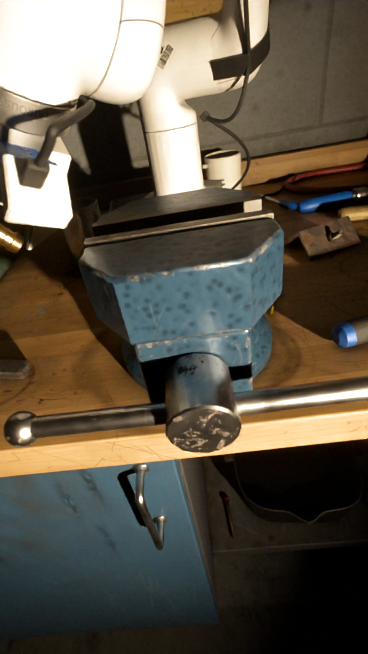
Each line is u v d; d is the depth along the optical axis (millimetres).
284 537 826
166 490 412
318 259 477
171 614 696
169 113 438
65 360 383
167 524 465
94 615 692
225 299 182
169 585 602
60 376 362
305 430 280
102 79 215
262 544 821
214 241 192
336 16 678
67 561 534
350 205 621
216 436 182
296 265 473
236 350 203
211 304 184
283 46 702
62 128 158
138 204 278
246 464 969
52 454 295
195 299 182
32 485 402
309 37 695
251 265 171
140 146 807
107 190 826
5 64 185
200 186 508
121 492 413
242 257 171
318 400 182
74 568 550
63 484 401
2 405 340
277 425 276
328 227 487
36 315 477
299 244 525
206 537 691
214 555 836
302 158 790
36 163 171
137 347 201
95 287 199
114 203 793
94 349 391
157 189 508
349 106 766
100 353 383
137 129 786
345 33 693
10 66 186
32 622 708
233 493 932
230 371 213
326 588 866
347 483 882
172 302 182
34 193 187
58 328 440
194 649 815
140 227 245
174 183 488
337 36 695
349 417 271
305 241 477
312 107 765
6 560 527
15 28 175
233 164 706
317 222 582
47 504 428
